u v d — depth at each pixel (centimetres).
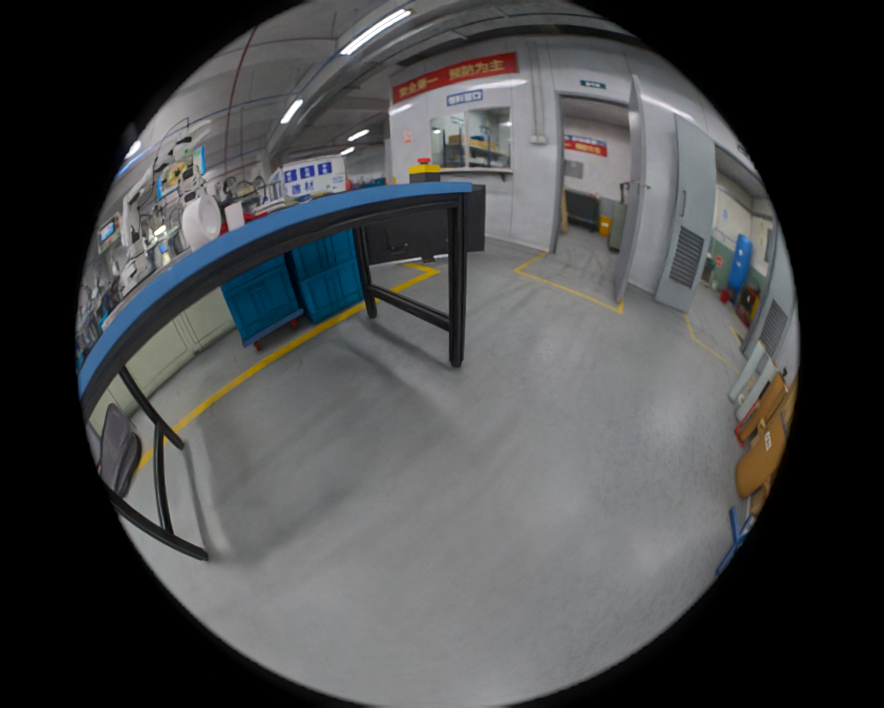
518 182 226.7
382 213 47.2
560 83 108.5
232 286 88.7
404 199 49.5
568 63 79.6
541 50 81.5
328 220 38.6
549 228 234.3
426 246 212.4
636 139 82.1
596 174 365.8
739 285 154.5
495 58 119.9
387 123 646.8
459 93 185.6
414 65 175.5
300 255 113.3
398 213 50.3
